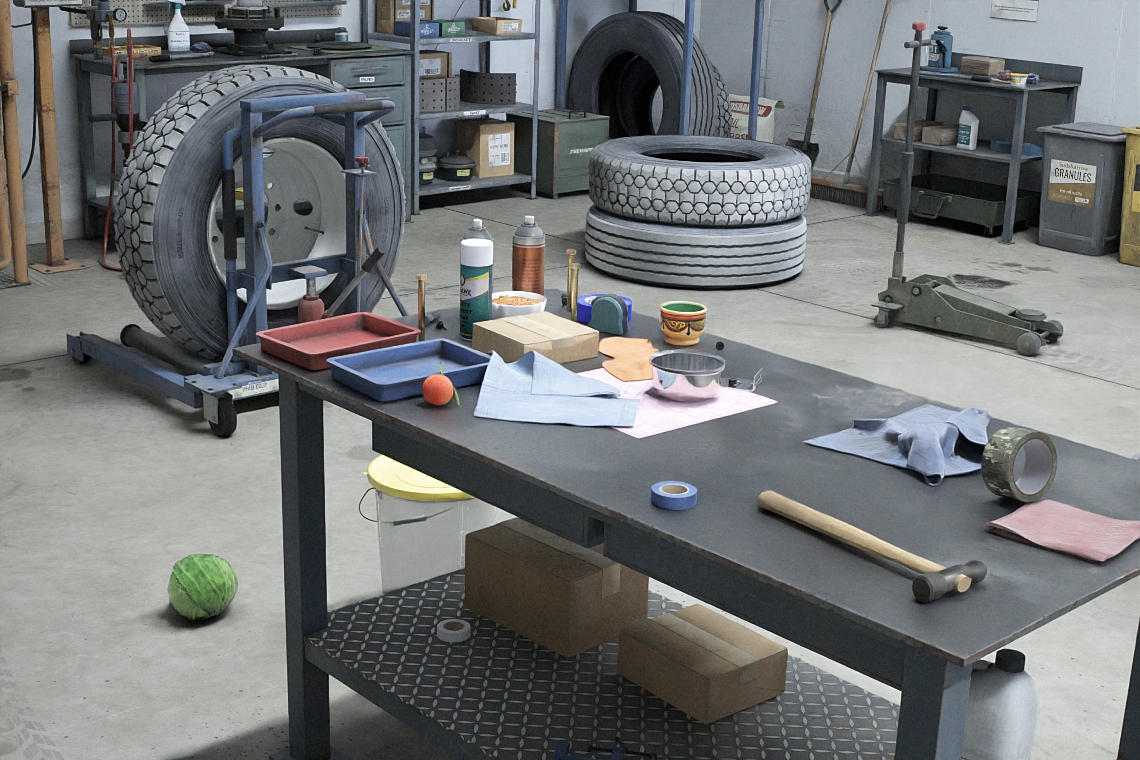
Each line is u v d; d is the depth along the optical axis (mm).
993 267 7728
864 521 2174
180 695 3386
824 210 9030
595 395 2675
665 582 2401
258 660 3553
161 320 5194
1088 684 3559
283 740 3221
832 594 1939
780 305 6855
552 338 2837
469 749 2673
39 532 4211
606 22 9248
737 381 2786
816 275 7434
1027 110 8701
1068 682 3566
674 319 2978
